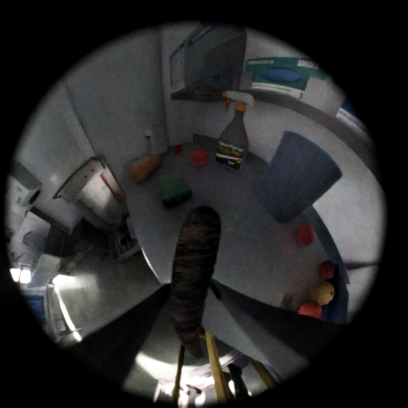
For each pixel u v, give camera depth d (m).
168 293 0.054
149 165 0.225
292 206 0.114
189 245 0.059
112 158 0.472
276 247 0.132
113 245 0.785
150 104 0.309
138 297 0.555
